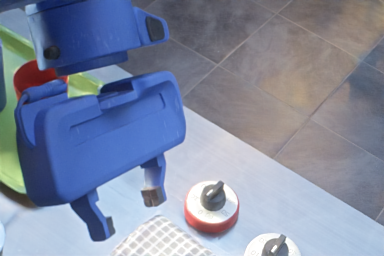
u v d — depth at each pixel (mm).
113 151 570
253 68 2220
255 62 2236
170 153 982
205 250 836
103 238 571
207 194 895
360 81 2299
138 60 2129
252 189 982
